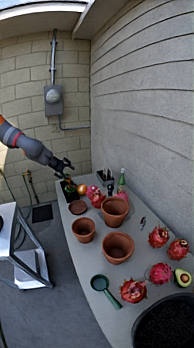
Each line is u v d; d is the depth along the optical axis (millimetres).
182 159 523
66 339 396
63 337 410
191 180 491
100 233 638
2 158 1325
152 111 616
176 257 427
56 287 869
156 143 664
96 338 440
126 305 315
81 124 1597
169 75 427
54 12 404
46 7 308
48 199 1945
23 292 729
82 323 573
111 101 997
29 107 1204
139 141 800
